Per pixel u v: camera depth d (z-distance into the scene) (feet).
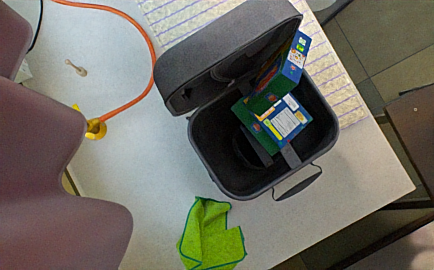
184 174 3.424
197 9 3.536
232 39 2.476
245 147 3.388
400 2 6.112
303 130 3.420
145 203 3.402
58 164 2.563
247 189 3.335
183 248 3.295
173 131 3.458
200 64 2.458
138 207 3.400
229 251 3.313
